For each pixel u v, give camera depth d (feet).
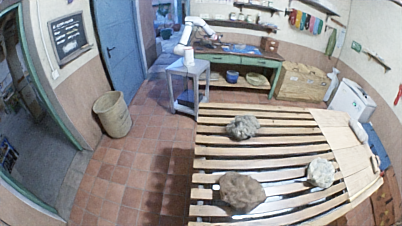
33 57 1.895
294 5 5.402
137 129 6.047
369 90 4.258
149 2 8.709
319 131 2.473
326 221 1.102
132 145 5.383
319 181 1.504
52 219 1.778
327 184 1.447
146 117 6.640
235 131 2.317
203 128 2.588
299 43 6.953
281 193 1.624
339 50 6.451
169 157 5.066
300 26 5.701
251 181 1.609
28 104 4.630
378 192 1.845
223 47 6.703
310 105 7.585
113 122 4.976
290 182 2.256
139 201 3.723
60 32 2.476
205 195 1.686
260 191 1.484
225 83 7.664
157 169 4.668
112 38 5.051
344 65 6.367
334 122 2.672
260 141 2.355
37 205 1.611
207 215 1.478
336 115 2.880
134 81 7.962
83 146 4.825
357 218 2.017
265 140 2.368
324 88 6.802
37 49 1.789
